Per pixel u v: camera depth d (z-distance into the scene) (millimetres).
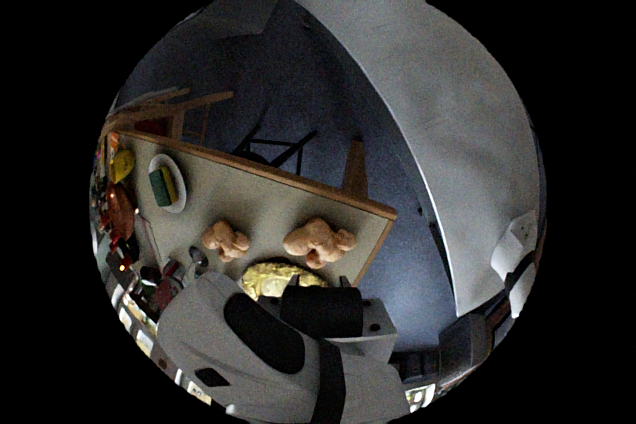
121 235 431
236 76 933
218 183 374
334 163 1082
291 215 376
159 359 996
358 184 506
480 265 374
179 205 401
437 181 316
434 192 326
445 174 308
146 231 515
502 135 241
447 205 331
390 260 1297
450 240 360
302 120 1007
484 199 308
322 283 427
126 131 360
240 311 55
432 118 273
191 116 1074
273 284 470
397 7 178
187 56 864
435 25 177
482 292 413
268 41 817
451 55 206
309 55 841
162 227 479
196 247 475
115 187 345
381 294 1456
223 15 412
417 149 301
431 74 238
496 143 254
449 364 1151
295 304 108
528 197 266
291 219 380
